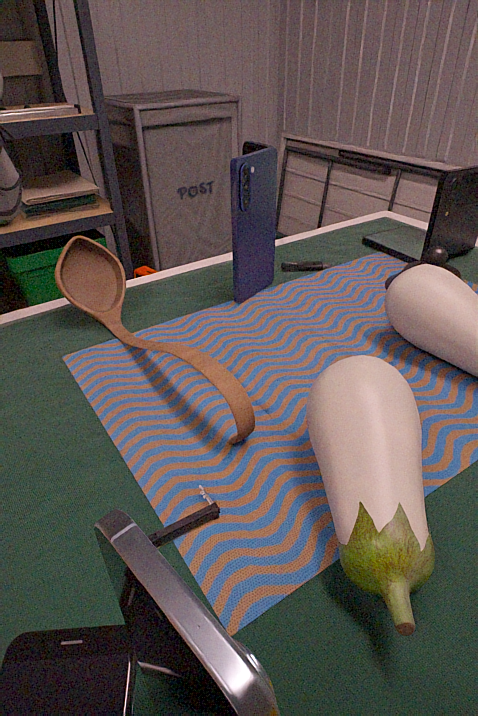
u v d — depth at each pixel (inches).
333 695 8.60
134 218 79.14
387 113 74.96
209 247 81.04
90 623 9.77
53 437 14.47
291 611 9.90
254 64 89.29
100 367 17.52
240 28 84.56
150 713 8.44
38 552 11.16
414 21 66.53
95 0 70.51
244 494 12.45
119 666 8.58
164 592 4.26
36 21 67.71
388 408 11.03
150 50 78.11
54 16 62.48
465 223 24.10
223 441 14.12
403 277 17.19
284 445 13.91
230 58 86.36
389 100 73.87
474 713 8.32
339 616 9.79
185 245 78.08
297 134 94.02
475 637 9.37
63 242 80.36
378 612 9.84
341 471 10.58
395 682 8.74
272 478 12.89
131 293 22.70
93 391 16.31
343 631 9.54
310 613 9.86
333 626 9.63
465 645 9.25
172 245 76.65
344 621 9.70
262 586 10.34
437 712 8.34
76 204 64.74
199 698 4.53
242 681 3.68
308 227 96.92
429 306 16.13
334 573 10.59
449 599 10.02
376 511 9.59
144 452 13.81
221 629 4.00
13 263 62.07
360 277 23.64
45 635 9.06
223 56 85.23
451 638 9.36
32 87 71.10
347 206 86.90
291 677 8.87
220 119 70.98
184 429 14.59
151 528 11.68
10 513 12.11
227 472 13.10
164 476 13.03
